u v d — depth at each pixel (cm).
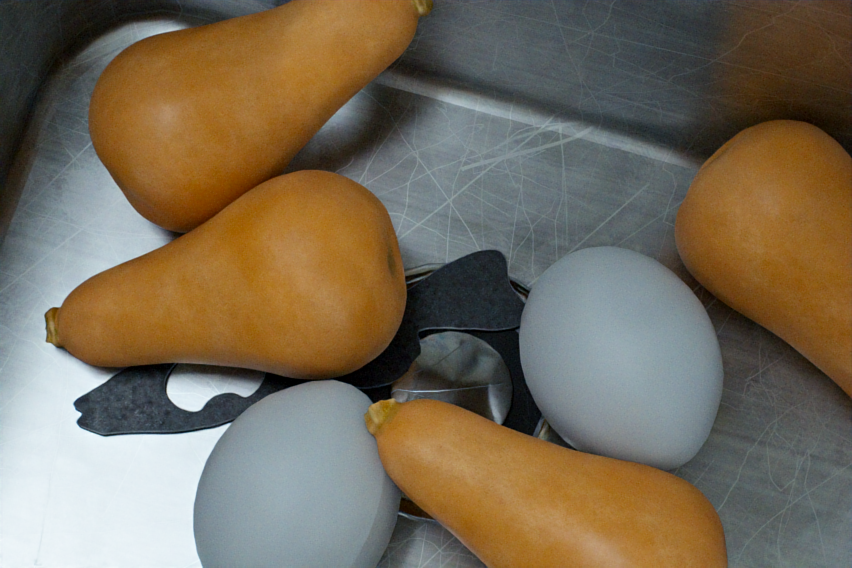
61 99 65.5
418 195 64.8
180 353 59.4
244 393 62.1
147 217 61.1
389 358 62.4
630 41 60.3
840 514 61.4
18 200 64.2
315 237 56.6
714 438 62.1
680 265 64.2
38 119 65.1
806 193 57.9
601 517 54.3
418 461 54.7
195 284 57.9
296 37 59.1
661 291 57.7
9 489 60.7
